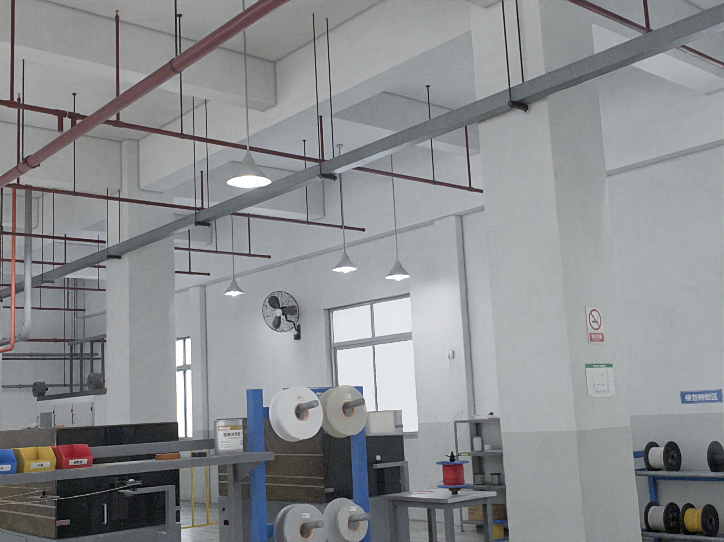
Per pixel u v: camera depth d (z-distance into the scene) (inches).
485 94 237.99
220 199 441.36
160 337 401.48
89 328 728.89
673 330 329.62
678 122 325.63
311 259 503.18
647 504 318.45
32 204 499.29
